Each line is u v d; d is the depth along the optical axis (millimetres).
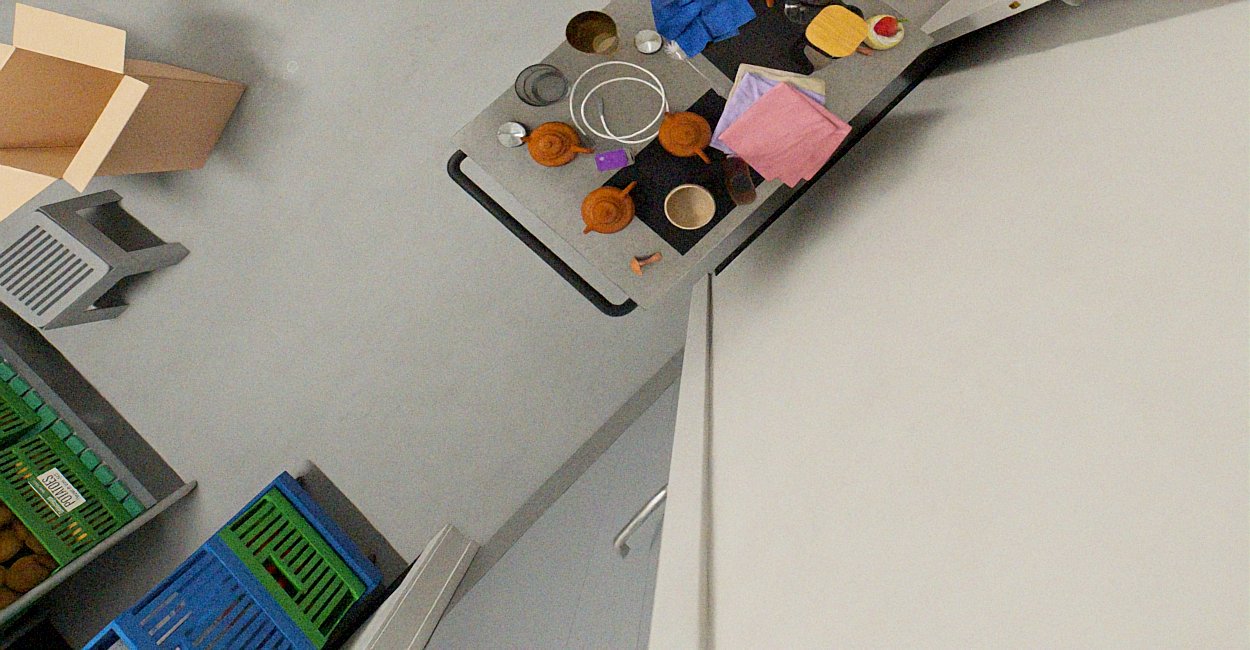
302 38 2222
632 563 1070
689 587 654
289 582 1744
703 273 2059
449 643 1458
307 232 2087
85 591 1895
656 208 1208
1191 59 798
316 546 1762
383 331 2024
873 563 509
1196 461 386
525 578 1404
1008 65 1429
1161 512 378
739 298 1516
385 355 2010
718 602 622
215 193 2113
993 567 429
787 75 1254
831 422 725
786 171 1218
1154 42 926
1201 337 450
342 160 2135
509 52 2211
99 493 1781
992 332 634
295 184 2119
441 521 1918
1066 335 551
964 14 1481
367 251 2074
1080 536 401
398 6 2245
